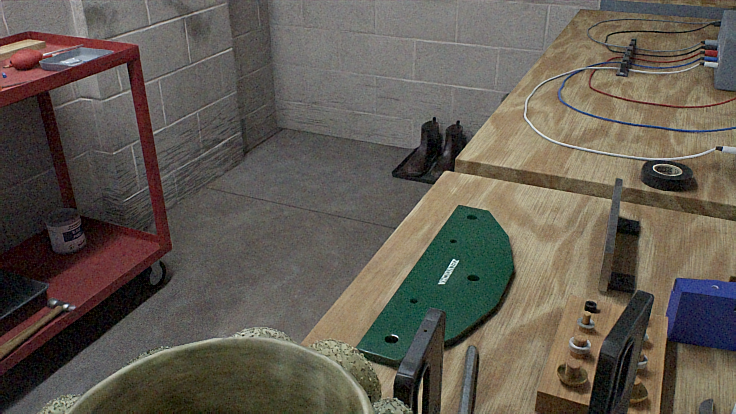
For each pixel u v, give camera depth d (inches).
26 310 76.55
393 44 127.17
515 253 32.95
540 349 26.56
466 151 44.30
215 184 121.40
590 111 50.97
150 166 84.15
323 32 132.31
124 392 14.09
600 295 29.77
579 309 27.31
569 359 24.62
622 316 17.86
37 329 74.70
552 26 113.61
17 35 83.34
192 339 82.49
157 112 105.35
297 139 140.32
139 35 98.72
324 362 14.10
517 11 114.97
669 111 50.83
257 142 139.03
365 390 14.44
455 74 124.56
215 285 92.83
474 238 33.54
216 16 114.35
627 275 30.72
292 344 14.60
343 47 131.89
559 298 29.59
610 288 30.14
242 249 101.27
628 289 29.84
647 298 18.54
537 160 42.91
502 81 121.40
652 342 25.44
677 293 26.35
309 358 14.35
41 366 78.33
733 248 33.21
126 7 95.40
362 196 116.67
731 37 53.39
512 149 44.54
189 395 15.11
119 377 13.90
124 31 95.90
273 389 15.25
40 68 74.64
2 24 82.65
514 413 23.54
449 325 27.36
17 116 87.01
